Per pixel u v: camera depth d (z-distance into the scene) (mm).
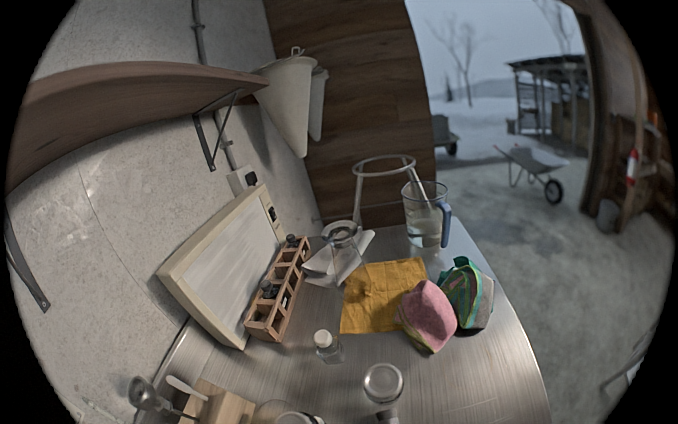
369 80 966
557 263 961
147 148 274
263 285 372
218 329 279
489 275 348
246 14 591
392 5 705
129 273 211
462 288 301
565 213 1341
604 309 375
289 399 226
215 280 310
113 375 91
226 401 166
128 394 62
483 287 276
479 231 1667
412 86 949
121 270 195
